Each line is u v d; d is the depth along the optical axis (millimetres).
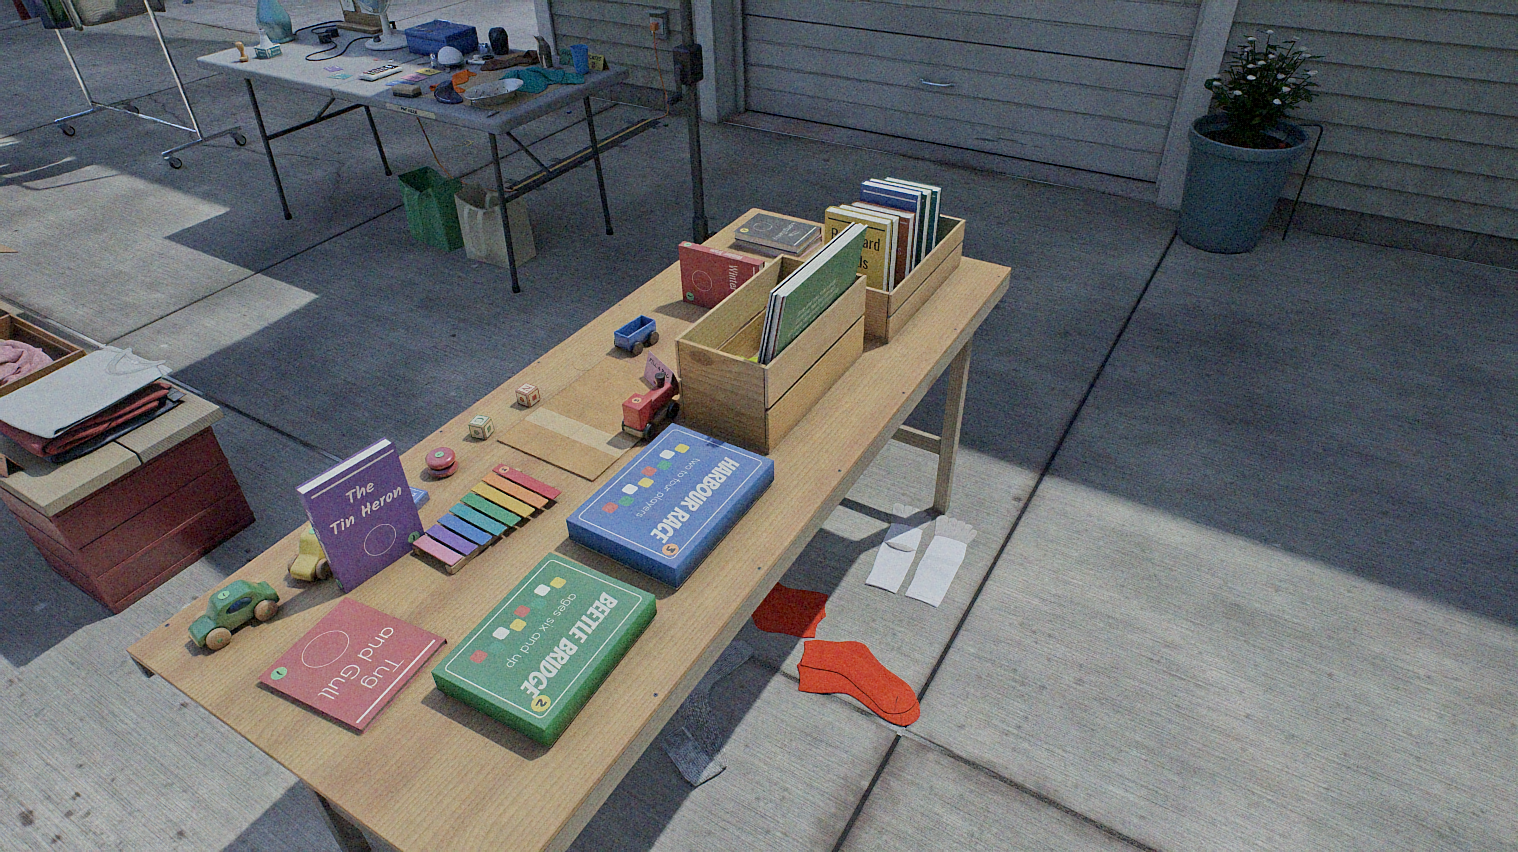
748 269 2003
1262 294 3574
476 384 3220
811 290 1621
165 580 2493
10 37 7325
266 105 5773
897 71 4822
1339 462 2765
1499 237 3651
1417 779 1941
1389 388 3059
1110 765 1986
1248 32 3719
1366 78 3594
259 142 5239
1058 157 4616
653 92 5473
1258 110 3625
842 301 1772
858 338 1905
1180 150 4056
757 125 5246
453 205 3979
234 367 3350
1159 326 3407
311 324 3583
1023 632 2282
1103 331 3390
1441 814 1879
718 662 2225
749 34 5165
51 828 1934
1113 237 4000
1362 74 3596
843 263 1708
